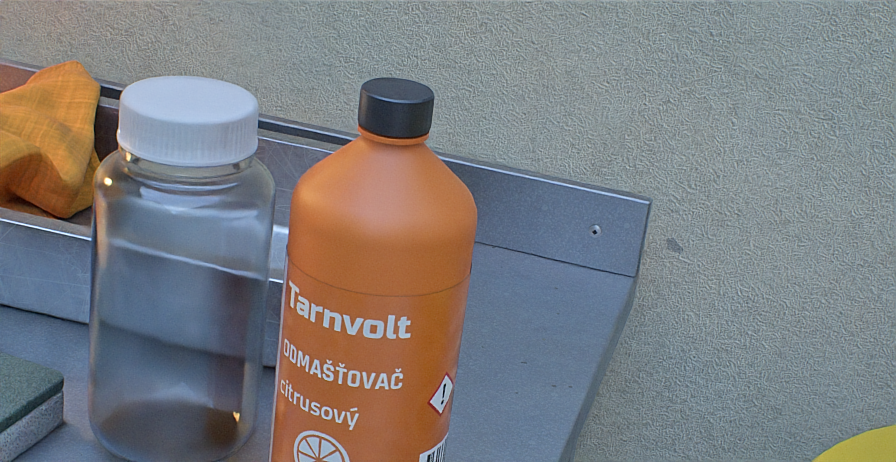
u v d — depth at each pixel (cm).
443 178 68.2
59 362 86.5
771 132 104.3
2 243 89.2
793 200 105.6
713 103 104.7
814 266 106.9
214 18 113.3
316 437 70.4
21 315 91.1
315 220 66.8
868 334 107.6
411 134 66.9
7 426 75.3
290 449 71.8
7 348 87.2
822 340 108.8
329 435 70.1
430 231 66.4
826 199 104.9
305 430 70.6
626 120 107.0
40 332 89.4
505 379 90.9
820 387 110.2
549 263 107.3
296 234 68.2
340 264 66.6
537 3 105.7
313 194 67.5
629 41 104.8
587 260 107.2
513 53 107.5
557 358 94.2
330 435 70.1
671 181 107.7
